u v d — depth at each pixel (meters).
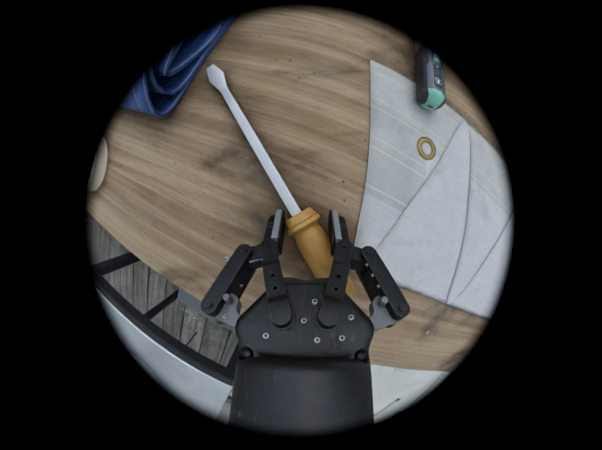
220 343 1.109
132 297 1.125
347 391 0.053
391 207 0.185
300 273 0.199
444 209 0.180
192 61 0.168
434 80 0.132
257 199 0.192
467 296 0.188
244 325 0.094
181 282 0.209
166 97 0.175
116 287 1.132
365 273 0.139
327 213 0.190
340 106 0.177
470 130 0.164
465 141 0.168
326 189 0.188
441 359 0.208
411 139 0.175
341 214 0.190
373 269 0.120
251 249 0.141
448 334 0.202
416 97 0.157
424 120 0.171
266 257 0.129
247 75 0.176
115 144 0.193
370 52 0.164
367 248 0.133
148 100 0.135
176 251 0.205
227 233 0.198
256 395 0.052
